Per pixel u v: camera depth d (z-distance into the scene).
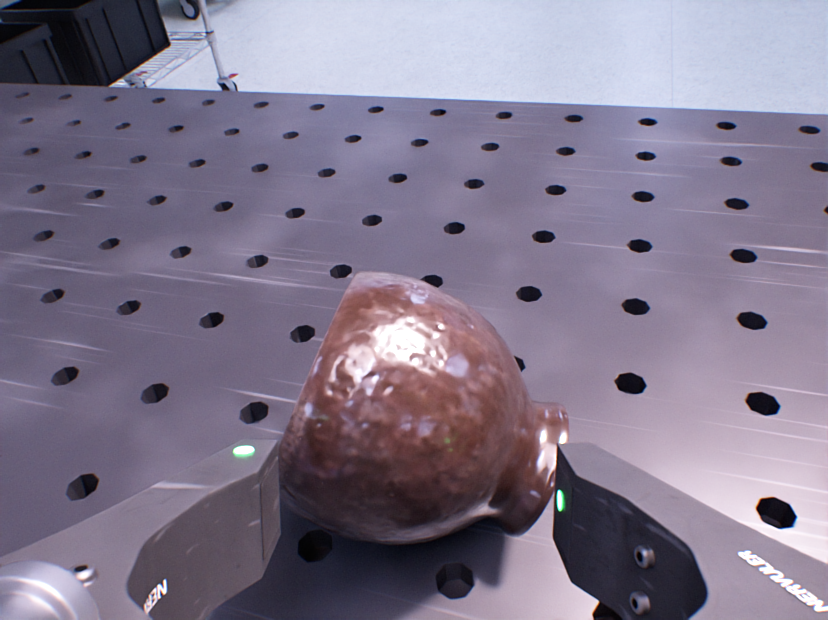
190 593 0.123
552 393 0.266
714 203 0.361
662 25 2.700
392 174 0.418
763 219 0.345
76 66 1.930
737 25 2.626
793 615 0.089
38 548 0.106
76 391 0.291
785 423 0.244
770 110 2.032
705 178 0.381
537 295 0.321
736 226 0.342
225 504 0.132
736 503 0.221
